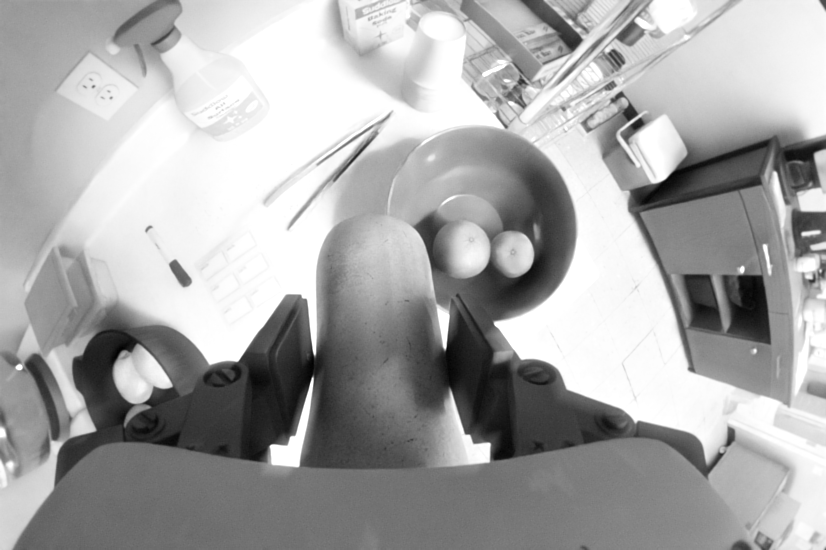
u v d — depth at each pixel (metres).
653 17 0.335
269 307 0.448
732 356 0.935
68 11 0.112
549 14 0.398
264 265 0.445
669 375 1.396
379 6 0.339
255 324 0.449
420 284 0.115
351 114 0.445
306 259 0.448
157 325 0.435
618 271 1.378
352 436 0.080
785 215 0.477
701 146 0.969
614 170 1.322
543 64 0.420
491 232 0.443
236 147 0.444
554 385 0.058
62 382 0.390
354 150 0.446
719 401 1.413
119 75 0.246
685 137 1.042
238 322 0.448
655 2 0.329
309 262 0.448
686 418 1.407
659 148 1.028
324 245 0.126
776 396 0.608
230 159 0.444
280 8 0.334
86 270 0.377
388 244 0.116
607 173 1.368
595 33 0.204
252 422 0.063
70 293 0.315
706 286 1.094
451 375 0.101
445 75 0.347
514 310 0.357
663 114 1.033
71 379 0.406
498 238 0.387
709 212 0.826
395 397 0.087
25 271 0.334
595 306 1.379
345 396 0.088
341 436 0.081
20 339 0.421
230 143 0.443
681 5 0.308
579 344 1.381
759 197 0.534
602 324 1.381
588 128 1.358
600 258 1.375
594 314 1.380
